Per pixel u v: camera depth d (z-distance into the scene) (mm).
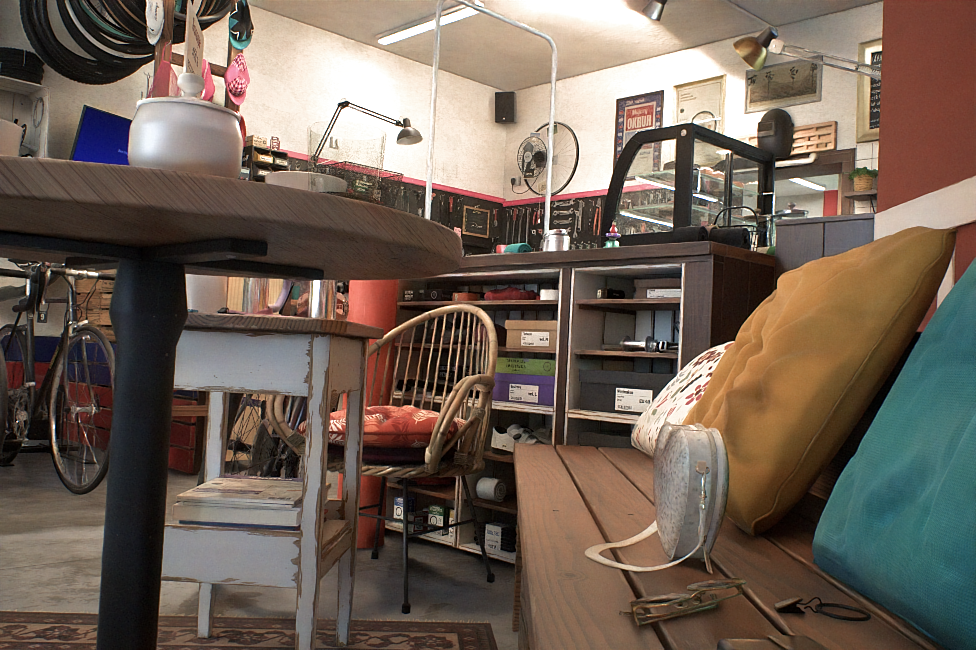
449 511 3017
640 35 6528
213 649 1851
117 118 5349
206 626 1919
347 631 1910
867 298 1138
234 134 711
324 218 665
